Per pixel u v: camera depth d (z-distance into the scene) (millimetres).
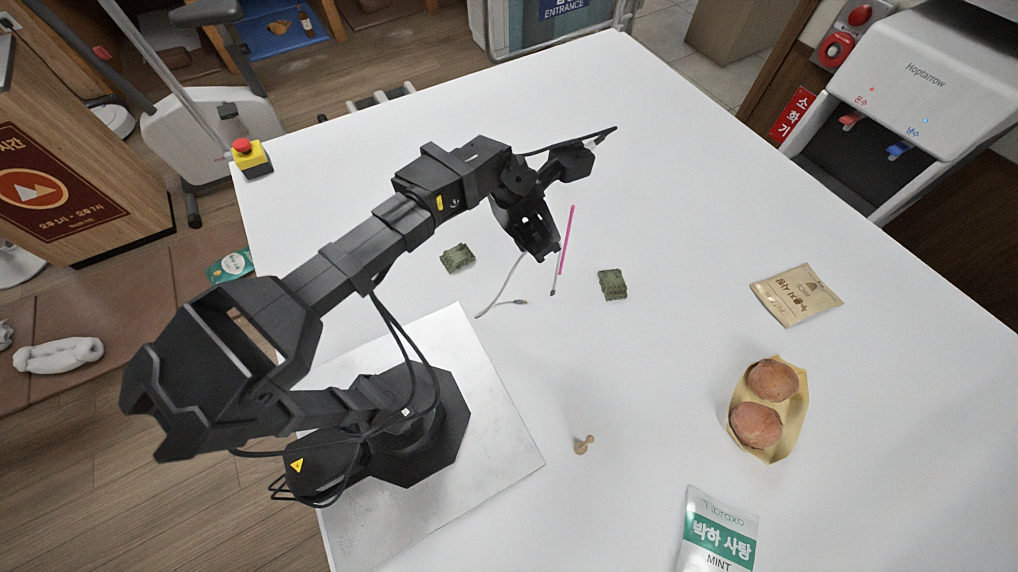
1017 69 740
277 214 930
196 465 1480
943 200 1145
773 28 2618
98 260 1952
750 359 730
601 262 844
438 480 627
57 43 2220
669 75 1173
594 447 659
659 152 1010
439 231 895
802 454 648
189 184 2093
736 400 687
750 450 625
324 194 959
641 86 1149
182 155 1924
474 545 593
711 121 1066
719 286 809
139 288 1850
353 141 1053
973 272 1157
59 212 1692
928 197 1172
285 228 908
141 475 1466
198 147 1933
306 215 926
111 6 722
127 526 1384
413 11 3088
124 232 1893
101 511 1409
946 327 755
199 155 1963
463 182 367
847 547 583
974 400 685
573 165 455
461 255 840
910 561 573
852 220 888
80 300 1823
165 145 1855
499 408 682
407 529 595
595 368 727
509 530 602
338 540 589
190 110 907
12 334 1742
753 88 1475
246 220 922
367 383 533
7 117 1389
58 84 1637
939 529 592
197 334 272
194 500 1421
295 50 2884
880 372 713
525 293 810
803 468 637
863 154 1062
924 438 656
